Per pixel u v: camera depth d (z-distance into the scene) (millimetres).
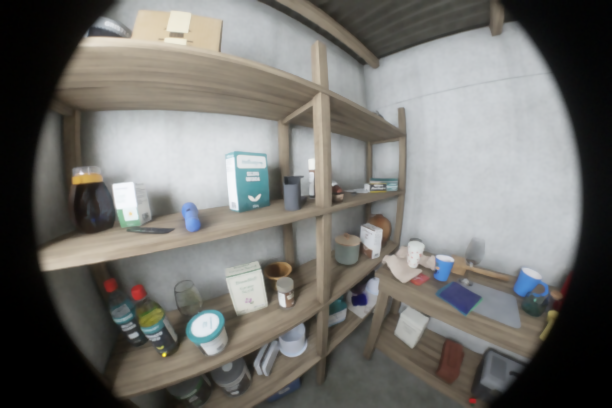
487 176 542
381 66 888
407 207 934
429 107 718
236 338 371
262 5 480
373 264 767
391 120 931
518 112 372
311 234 850
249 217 373
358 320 803
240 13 438
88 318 187
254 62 270
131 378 170
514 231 449
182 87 287
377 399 536
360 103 1007
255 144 598
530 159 370
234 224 317
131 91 233
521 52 276
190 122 437
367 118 601
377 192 798
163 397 298
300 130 723
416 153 839
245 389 413
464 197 648
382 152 1031
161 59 182
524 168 397
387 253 865
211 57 218
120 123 299
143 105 307
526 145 375
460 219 672
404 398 503
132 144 334
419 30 542
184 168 449
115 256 164
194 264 496
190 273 487
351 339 989
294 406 540
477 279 501
